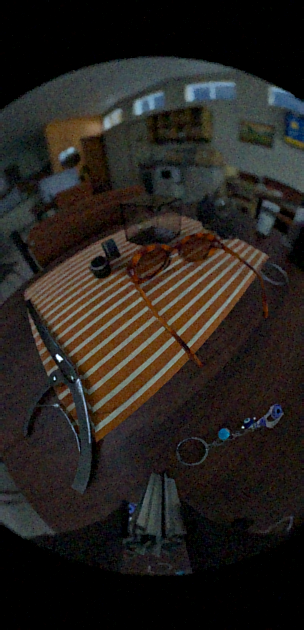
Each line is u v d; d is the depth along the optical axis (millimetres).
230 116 617
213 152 1041
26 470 63
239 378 126
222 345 146
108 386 127
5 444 74
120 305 177
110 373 134
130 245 253
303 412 92
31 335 161
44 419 105
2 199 2032
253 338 148
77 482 65
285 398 106
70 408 113
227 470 78
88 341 153
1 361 138
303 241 190
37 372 134
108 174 3097
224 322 161
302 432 79
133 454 94
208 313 166
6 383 121
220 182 1473
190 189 1707
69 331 160
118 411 114
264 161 960
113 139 1978
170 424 109
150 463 89
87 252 253
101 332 158
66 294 194
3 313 188
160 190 2058
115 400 120
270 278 201
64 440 96
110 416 111
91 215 322
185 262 218
